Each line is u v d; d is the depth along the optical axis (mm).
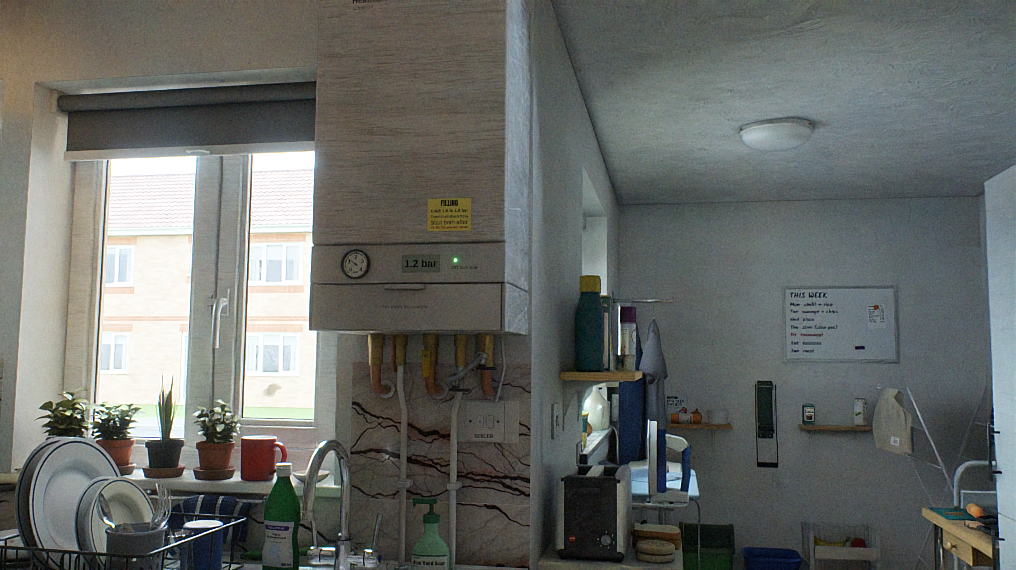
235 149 2080
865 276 4637
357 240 1637
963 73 2644
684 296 4810
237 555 1892
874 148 3568
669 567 1831
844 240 4674
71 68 2096
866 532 4480
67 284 2220
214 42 2027
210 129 2108
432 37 1646
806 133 3186
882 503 4517
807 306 4671
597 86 2809
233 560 1847
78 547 1520
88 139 2171
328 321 1633
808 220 4720
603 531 1874
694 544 4427
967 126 3236
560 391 2281
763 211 4770
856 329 4613
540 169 1958
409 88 1645
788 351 4669
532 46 1877
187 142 2116
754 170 4009
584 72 2674
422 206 1619
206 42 2031
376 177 1642
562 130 2365
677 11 2198
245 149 2075
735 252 4779
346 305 1629
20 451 2056
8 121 2116
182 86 2131
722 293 4772
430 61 1642
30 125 2103
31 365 2093
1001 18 2220
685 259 4828
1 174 2106
